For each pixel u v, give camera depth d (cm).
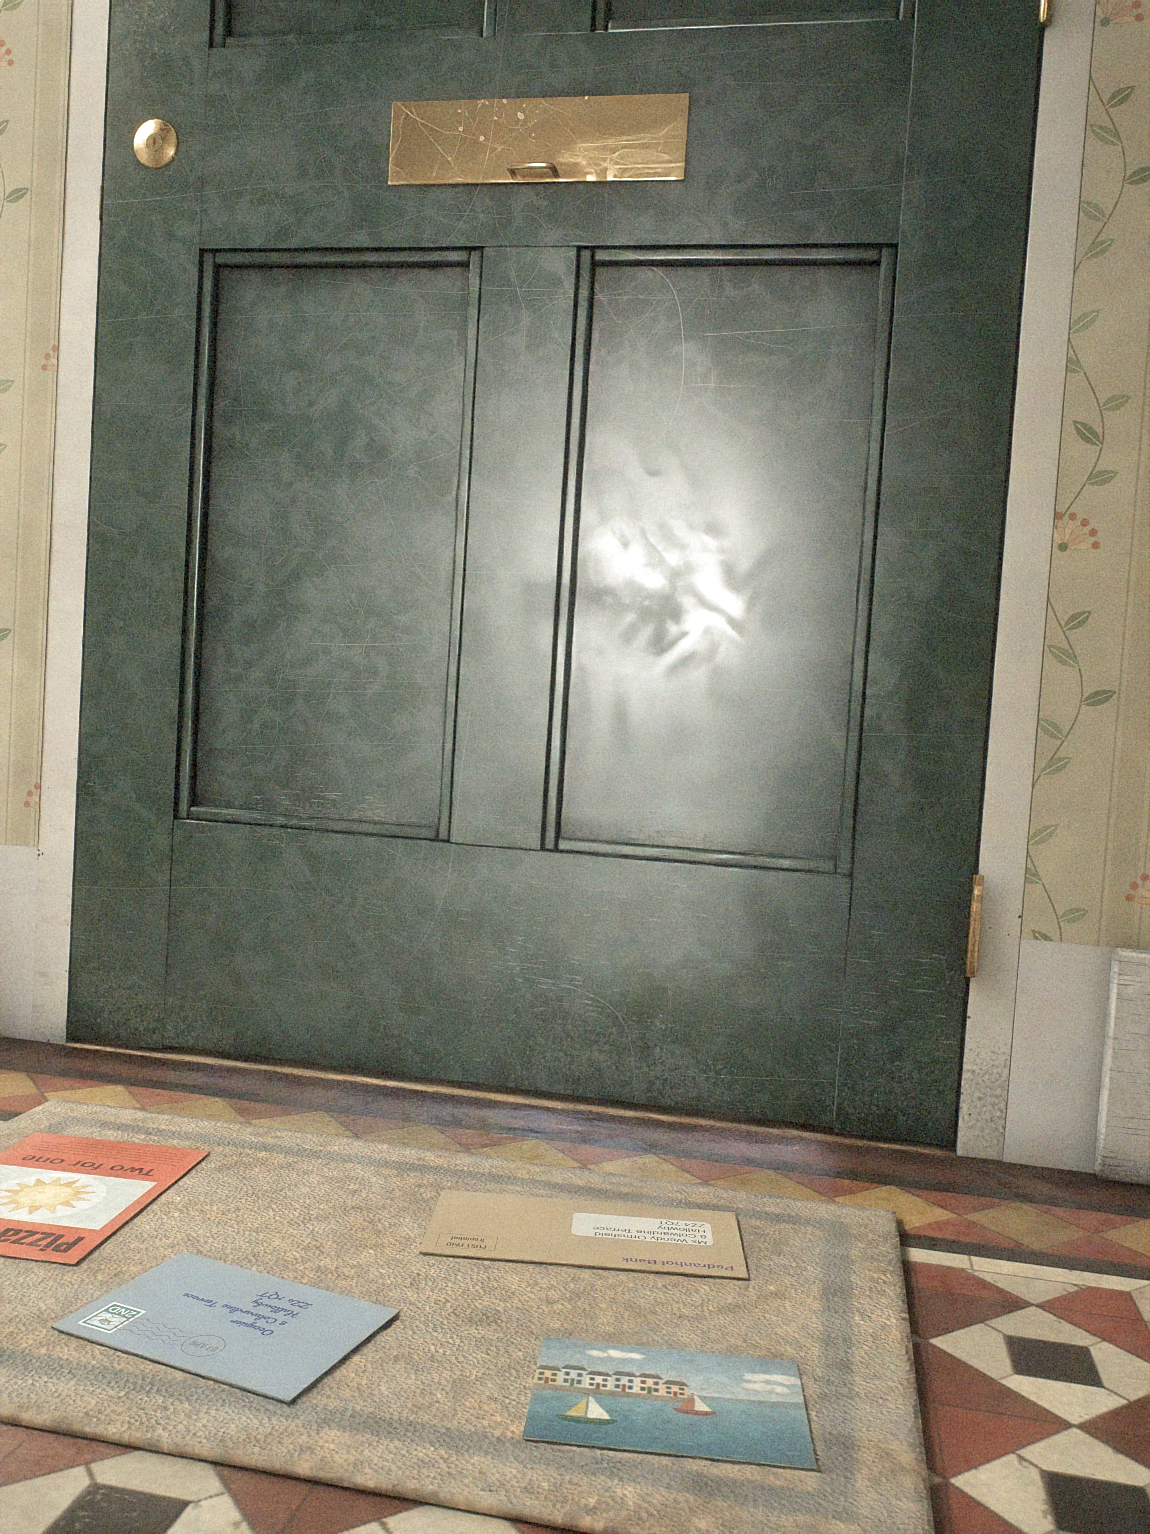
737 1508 61.2
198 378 126.9
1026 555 111.8
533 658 120.9
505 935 122.5
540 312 119.5
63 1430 64.7
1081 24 109.3
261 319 126.6
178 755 129.0
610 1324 78.5
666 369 118.9
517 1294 81.7
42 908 132.1
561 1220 93.0
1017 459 111.7
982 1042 114.1
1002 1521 62.5
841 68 113.3
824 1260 89.6
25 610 131.0
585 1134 114.6
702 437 118.5
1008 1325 83.0
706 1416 68.5
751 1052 118.3
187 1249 85.2
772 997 117.7
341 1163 102.2
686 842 120.3
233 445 127.7
